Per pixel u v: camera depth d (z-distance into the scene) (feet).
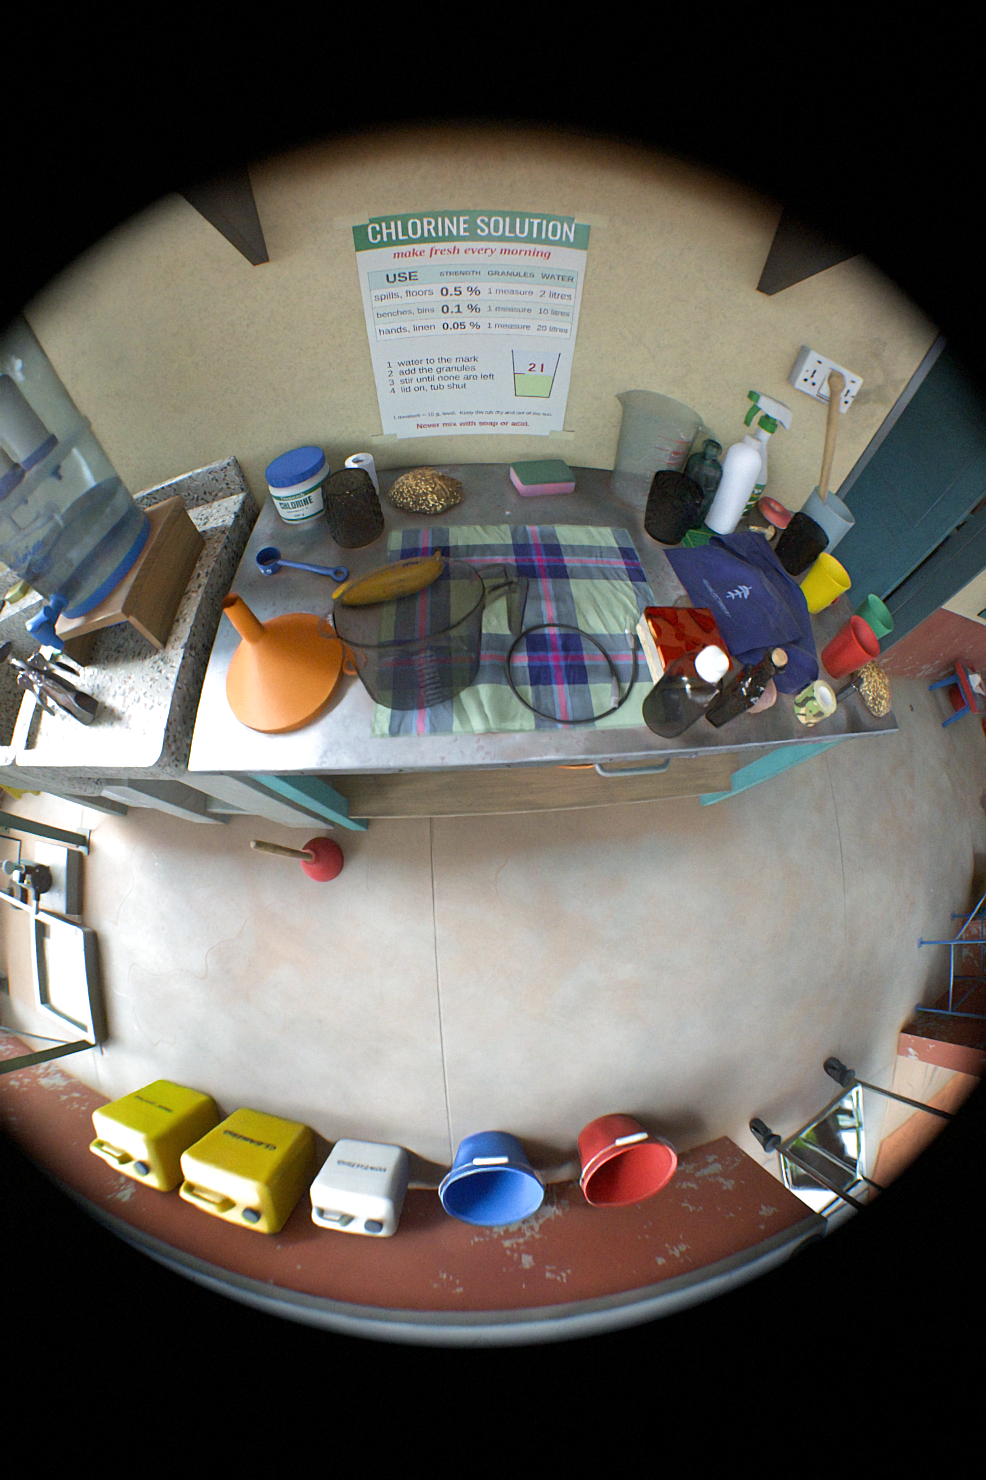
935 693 4.446
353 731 1.488
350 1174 1.979
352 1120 2.710
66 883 3.168
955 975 2.447
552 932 3.515
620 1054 2.999
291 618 1.503
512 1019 3.205
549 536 1.827
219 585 1.840
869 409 1.082
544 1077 2.947
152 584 1.491
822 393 1.090
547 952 3.446
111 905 3.413
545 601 1.681
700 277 0.796
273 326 1.061
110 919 3.344
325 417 1.662
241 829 3.846
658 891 3.614
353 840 3.834
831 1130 1.718
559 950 3.449
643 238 0.685
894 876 3.367
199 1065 2.787
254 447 1.737
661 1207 1.597
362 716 1.509
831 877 3.493
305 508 1.815
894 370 0.758
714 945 3.364
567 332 1.236
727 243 0.583
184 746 1.575
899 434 2.256
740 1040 2.899
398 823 3.896
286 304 0.967
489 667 1.548
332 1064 2.974
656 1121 2.612
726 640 1.600
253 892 3.615
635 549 1.812
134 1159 1.300
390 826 3.885
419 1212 1.937
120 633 1.719
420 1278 1.062
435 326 1.217
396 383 1.519
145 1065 2.652
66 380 0.799
